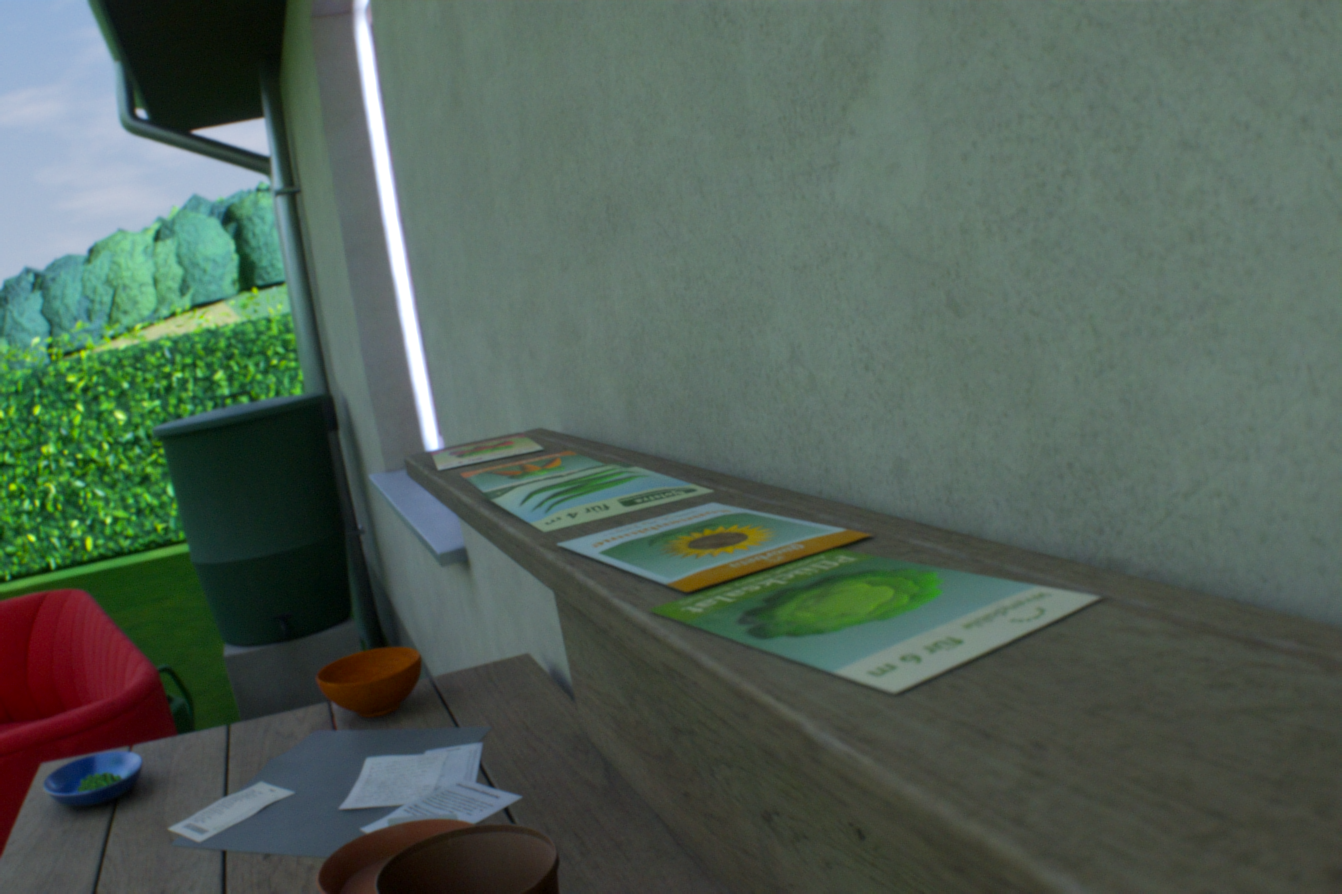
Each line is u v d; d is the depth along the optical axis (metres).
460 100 1.175
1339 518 0.272
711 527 0.482
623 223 0.766
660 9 0.628
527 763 1.009
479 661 1.959
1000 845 0.194
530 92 0.915
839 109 0.474
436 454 0.938
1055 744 0.229
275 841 0.898
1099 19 0.316
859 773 0.243
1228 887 0.160
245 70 4.219
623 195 0.755
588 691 0.994
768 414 0.612
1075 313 0.363
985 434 0.428
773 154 0.541
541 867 0.654
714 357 0.666
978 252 0.407
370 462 3.356
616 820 0.867
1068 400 0.376
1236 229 0.287
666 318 0.728
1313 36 0.241
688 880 0.755
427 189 1.470
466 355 1.432
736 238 0.602
